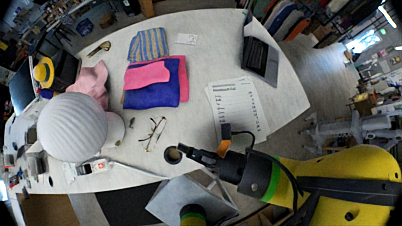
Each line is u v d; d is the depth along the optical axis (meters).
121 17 1.681
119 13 1.725
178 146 0.244
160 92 0.346
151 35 0.426
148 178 0.318
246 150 0.199
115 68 0.406
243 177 0.162
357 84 2.375
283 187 0.124
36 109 0.231
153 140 0.353
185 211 0.405
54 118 0.102
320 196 0.052
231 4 2.043
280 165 0.114
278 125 0.406
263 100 0.426
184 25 0.497
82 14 1.757
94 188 0.271
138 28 0.476
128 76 0.344
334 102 1.669
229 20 0.543
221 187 0.751
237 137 0.378
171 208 0.436
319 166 0.077
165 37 0.446
